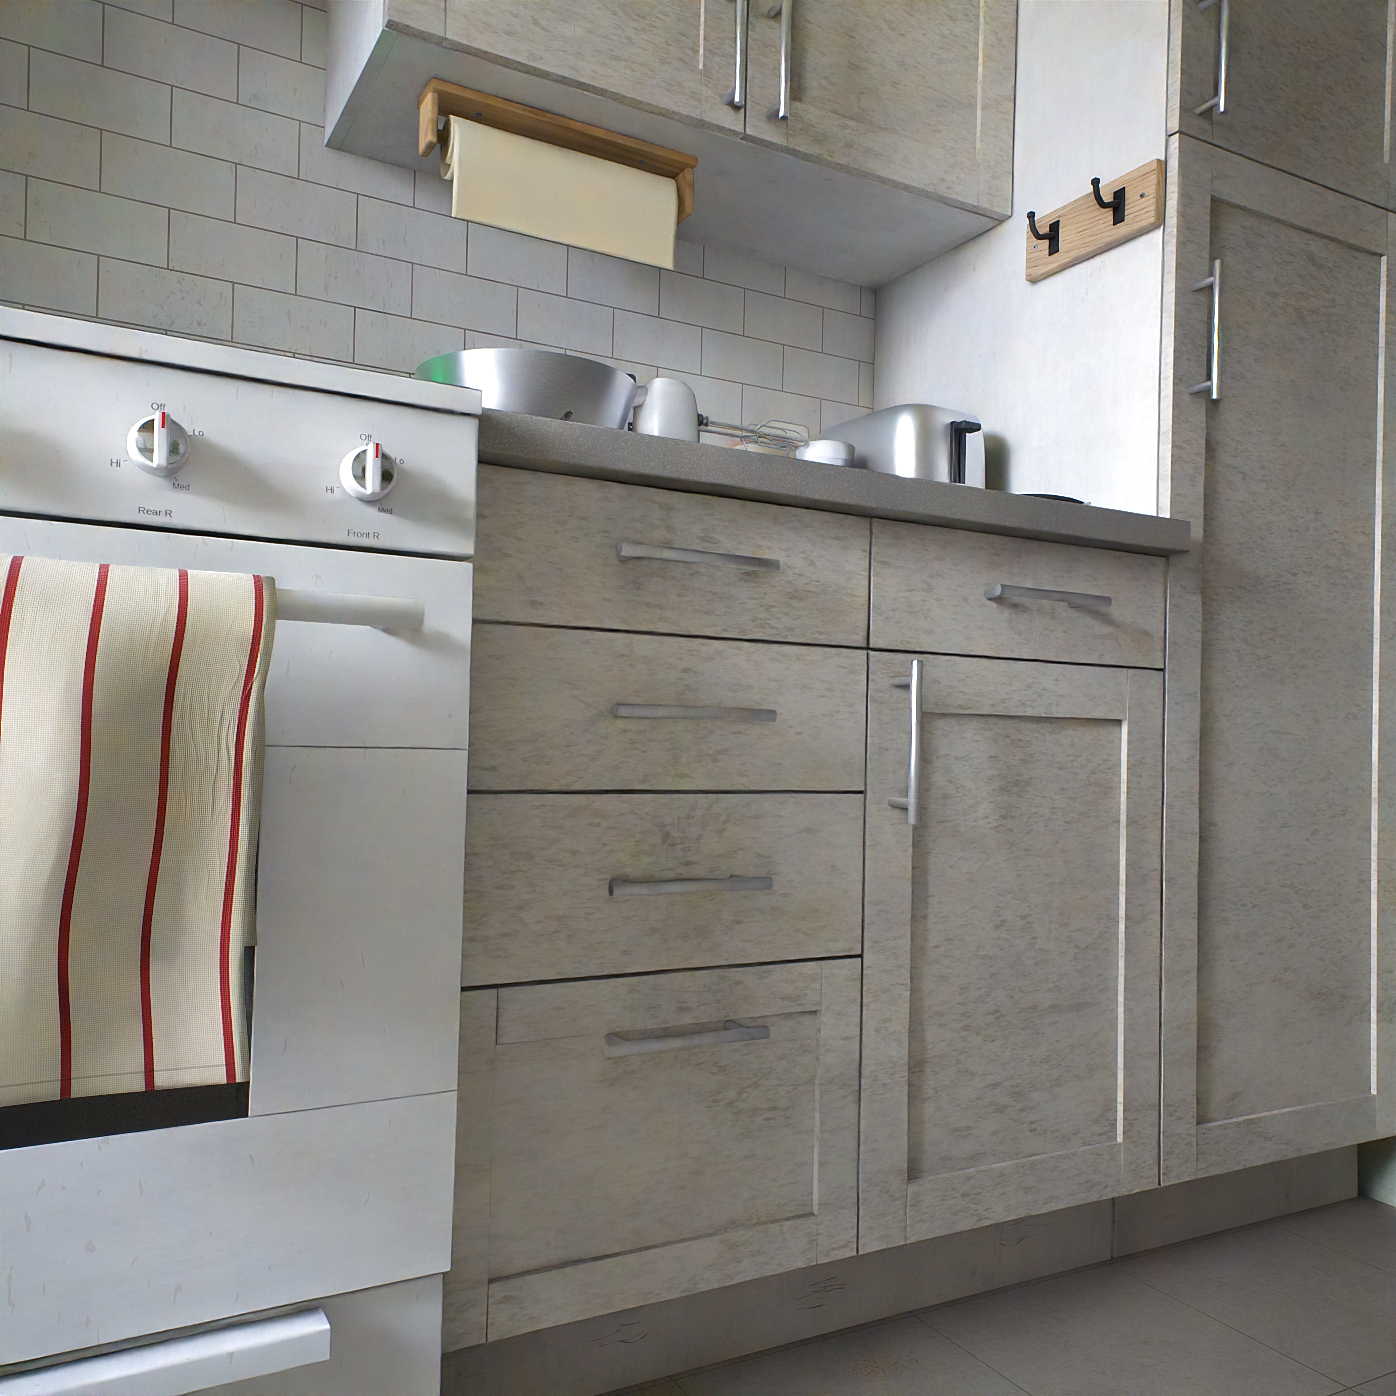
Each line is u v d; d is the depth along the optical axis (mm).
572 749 1084
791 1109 1205
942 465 1627
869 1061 1243
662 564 1131
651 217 1533
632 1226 1118
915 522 1284
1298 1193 1686
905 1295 1350
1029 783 1366
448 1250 943
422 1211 933
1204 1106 1503
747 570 1155
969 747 1324
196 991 791
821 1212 1212
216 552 865
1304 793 1605
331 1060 901
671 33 1468
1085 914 1407
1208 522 1518
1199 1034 1500
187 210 1490
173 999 785
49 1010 741
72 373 827
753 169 1599
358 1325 924
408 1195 928
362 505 921
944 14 1677
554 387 1233
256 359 879
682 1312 1213
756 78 1517
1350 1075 1645
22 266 1404
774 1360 1238
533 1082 1072
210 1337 863
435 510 949
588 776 1092
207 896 798
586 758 1091
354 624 861
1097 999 1415
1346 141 1657
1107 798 1427
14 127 1403
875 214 1725
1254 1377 1237
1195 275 1497
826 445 1625
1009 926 1350
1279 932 1577
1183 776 1480
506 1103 1059
